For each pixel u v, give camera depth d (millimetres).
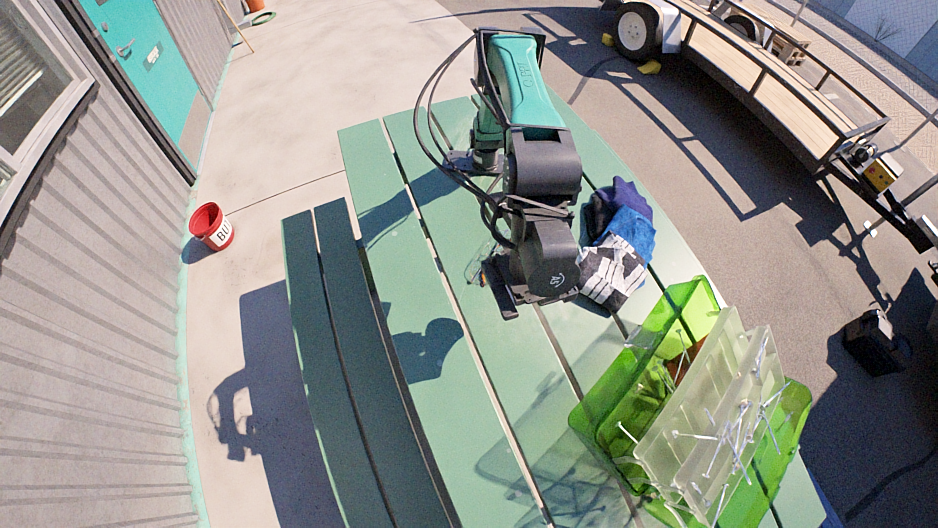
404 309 676
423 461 773
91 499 551
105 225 1016
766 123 1733
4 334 472
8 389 440
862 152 1409
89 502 543
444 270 721
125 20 1134
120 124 1166
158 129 1492
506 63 385
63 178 792
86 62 911
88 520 510
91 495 551
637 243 691
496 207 379
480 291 694
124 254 1115
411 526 684
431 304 681
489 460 530
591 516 467
